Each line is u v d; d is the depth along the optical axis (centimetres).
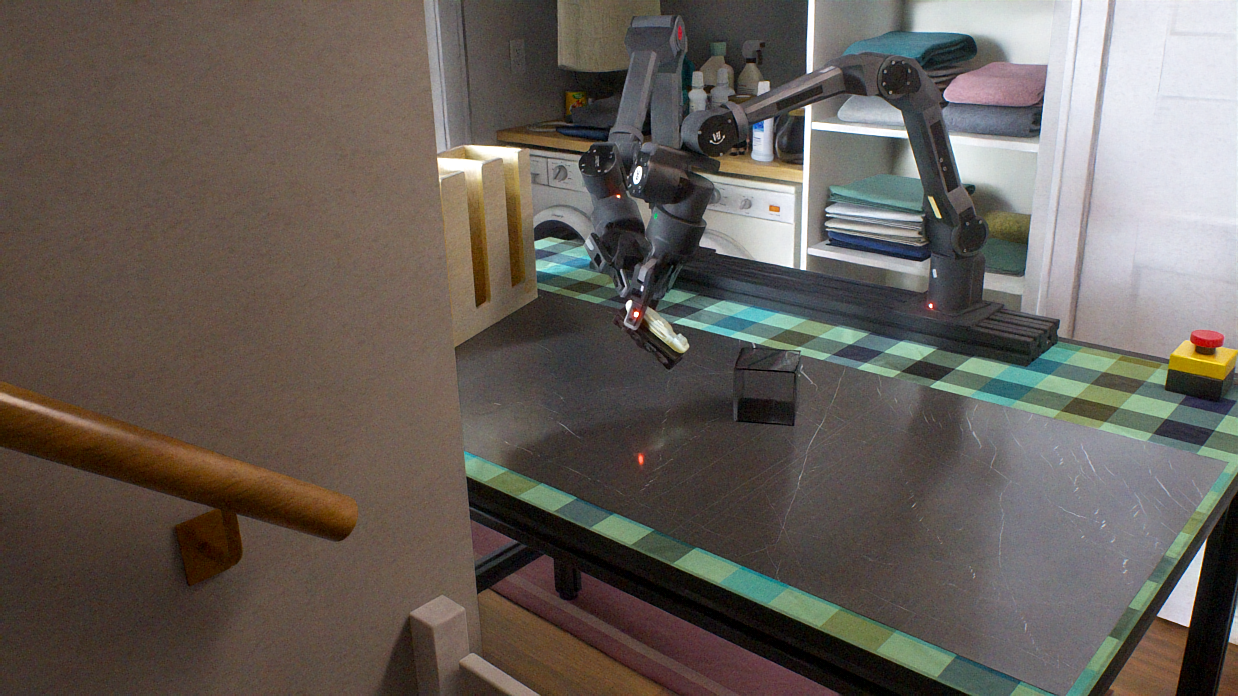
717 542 110.6
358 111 92.9
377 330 99.7
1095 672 89.0
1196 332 141.0
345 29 90.1
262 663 98.6
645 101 171.0
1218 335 139.6
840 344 163.4
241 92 84.6
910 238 271.9
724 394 146.8
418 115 97.6
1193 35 202.7
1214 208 209.4
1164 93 208.9
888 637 94.6
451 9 345.0
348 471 100.9
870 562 105.9
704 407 142.9
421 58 96.4
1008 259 265.2
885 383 148.4
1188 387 140.5
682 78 382.8
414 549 109.3
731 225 310.5
